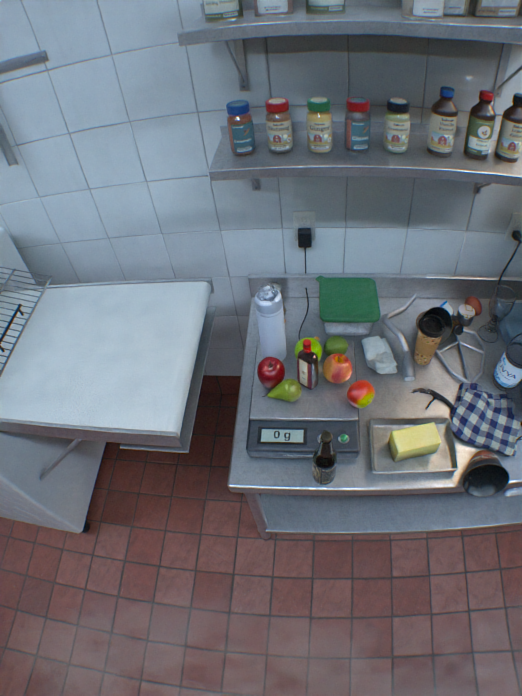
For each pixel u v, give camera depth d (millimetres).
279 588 1491
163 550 1625
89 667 1313
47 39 864
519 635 1237
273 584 1504
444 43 819
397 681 1208
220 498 1760
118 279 1547
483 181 886
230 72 943
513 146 863
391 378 1242
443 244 1302
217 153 1009
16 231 1380
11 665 1316
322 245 1360
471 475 1004
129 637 1391
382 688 1200
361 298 1328
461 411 1110
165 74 951
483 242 1272
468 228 1239
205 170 1178
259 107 1018
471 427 1087
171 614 1448
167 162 1161
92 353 1112
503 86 872
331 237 1332
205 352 1217
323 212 1261
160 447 1032
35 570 1574
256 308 1069
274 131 919
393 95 949
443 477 1025
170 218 1319
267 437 1086
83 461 1640
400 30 625
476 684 1163
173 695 1242
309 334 1384
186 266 1476
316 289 1458
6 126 1056
